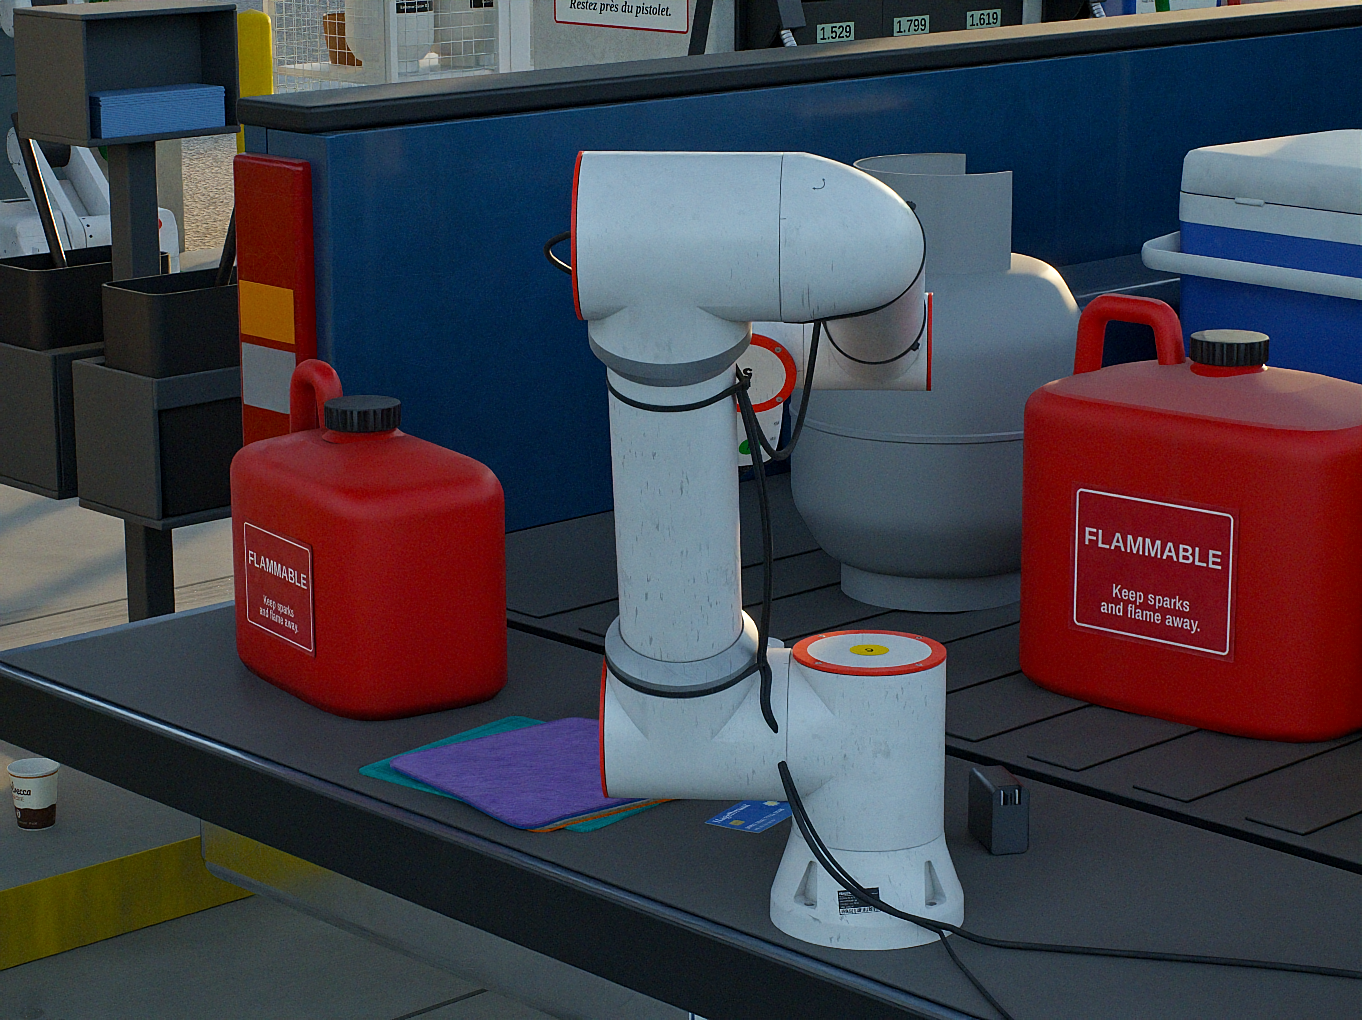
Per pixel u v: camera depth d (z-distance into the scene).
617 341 2.199
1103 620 2.977
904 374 2.555
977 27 6.271
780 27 5.752
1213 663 2.905
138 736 2.960
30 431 5.328
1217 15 4.544
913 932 2.400
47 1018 4.499
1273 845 2.652
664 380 2.205
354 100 3.480
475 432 3.639
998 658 3.166
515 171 3.617
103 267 5.354
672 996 2.466
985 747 2.895
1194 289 3.912
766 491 2.299
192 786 2.907
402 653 2.952
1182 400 2.916
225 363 5.141
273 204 3.482
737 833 2.657
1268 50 4.556
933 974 2.349
